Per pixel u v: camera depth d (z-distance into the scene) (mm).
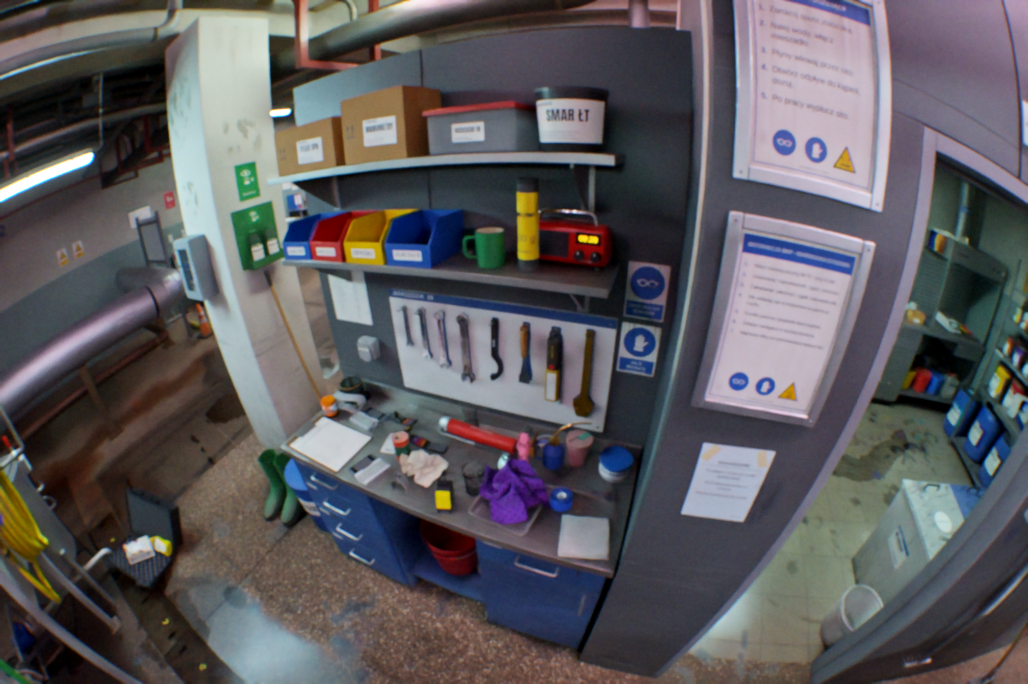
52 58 415
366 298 1518
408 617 1604
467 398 1532
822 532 1718
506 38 872
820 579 1455
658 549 837
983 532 408
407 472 1326
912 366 2596
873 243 386
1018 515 288
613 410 1303
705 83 488
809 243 435
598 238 934
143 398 3184
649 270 1039
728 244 486
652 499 770
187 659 1144
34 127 1086
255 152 1761
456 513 1168
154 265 4771
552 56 858
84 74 966
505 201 1115
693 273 607
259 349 2085
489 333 1345
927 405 2466
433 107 979
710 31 378
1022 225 1039
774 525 671
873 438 2292
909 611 614
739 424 611
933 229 2120
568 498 1158
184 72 1294
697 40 557
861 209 376
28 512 703
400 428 1536
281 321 2217
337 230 1290
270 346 2163
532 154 793
